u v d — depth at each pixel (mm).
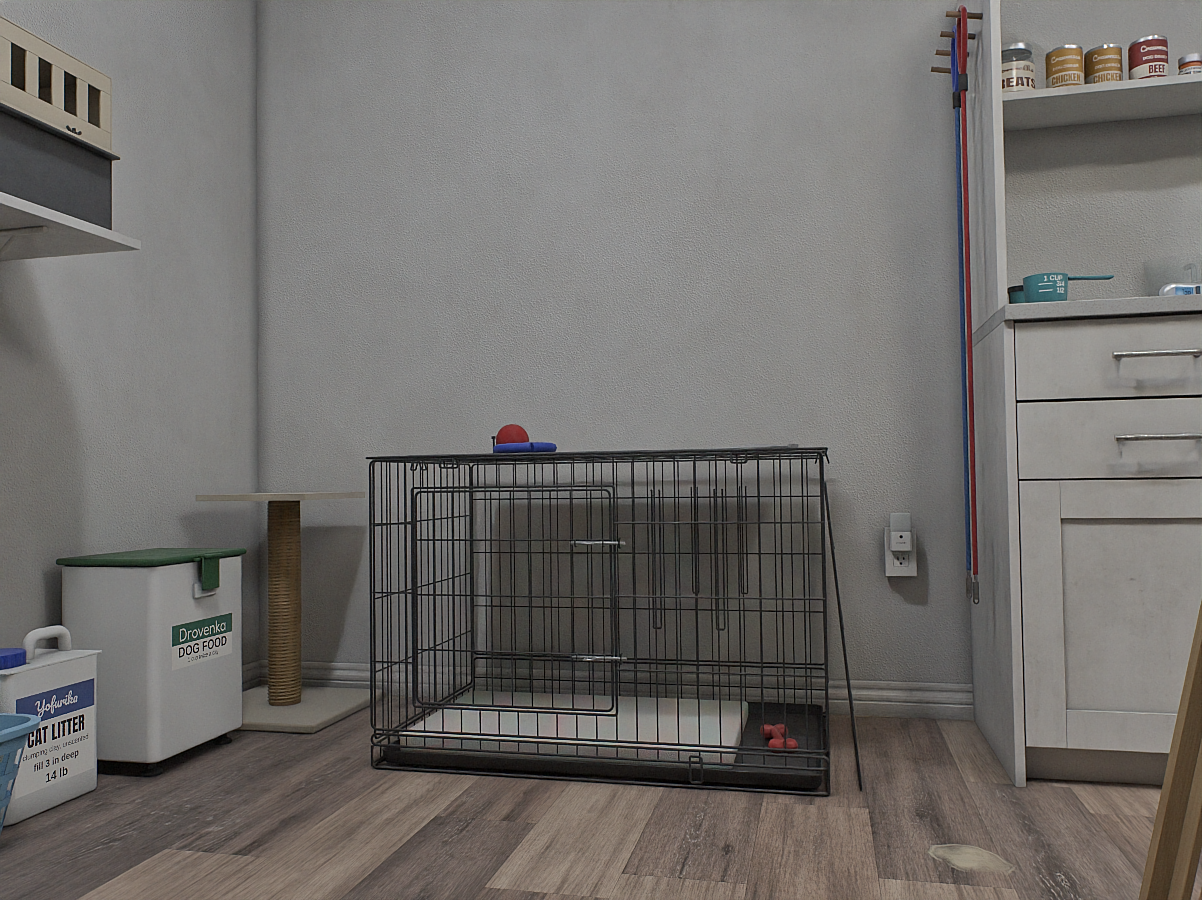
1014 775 1750
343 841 1521
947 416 2259
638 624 2418
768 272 2365
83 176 1641
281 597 2368
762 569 2350
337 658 2610
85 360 2059
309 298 2658
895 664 2272
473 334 2542
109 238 1671
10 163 1493
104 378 2113
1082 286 2198
